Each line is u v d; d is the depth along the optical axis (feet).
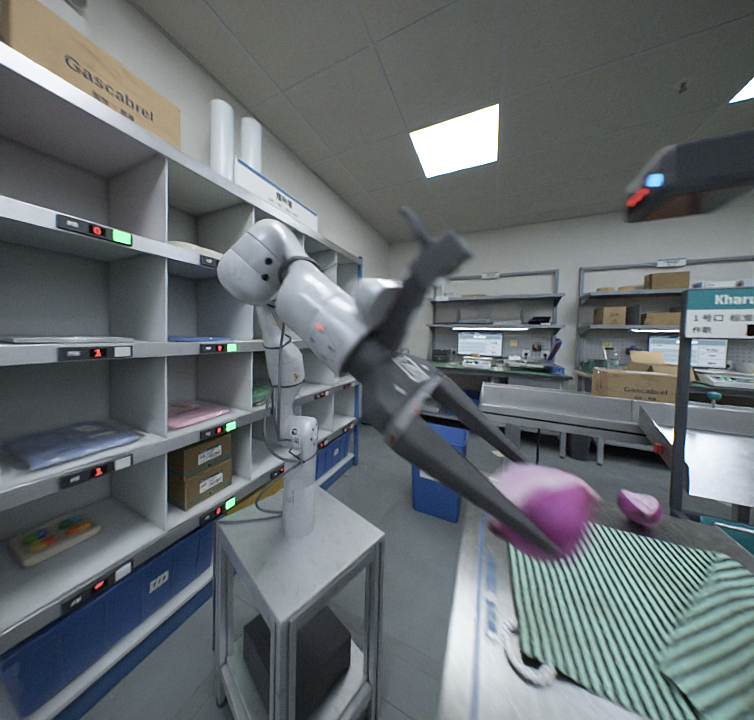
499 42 4.155
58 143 2.905
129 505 3.472
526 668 1.037
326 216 8.335
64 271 3.258
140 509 3.342
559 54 4.306
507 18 3.830
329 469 6.554
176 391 4.479
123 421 3.509
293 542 2.372
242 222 4.161
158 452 2.942
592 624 1.198
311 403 6.639
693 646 1.095
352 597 3.747
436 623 3.436
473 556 1.560
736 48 4.153
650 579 1.432
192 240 4.628
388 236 12.461
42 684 2.349
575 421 3.933
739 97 4.963
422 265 0.667
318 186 7.905
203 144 4.773
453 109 5.402
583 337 10.012
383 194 8.739
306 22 3.952
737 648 1.106
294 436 2.387
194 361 4.734
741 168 0.844
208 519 3.458
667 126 5.692
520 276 10.909
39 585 2.413
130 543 2.910
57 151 3.038
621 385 4.197
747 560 1.581
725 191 0.911
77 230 2.277
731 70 4.489
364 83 4.888
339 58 4.457
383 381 0.703
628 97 5.035
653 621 1.217
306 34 4.111
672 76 4.616
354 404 7.479
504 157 6.796
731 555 1.615
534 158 6.806
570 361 10.204
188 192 3.871
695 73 4.554
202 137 4.752
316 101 5.294
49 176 3.121
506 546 1.641
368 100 5.242
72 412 3.365
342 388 6.605
